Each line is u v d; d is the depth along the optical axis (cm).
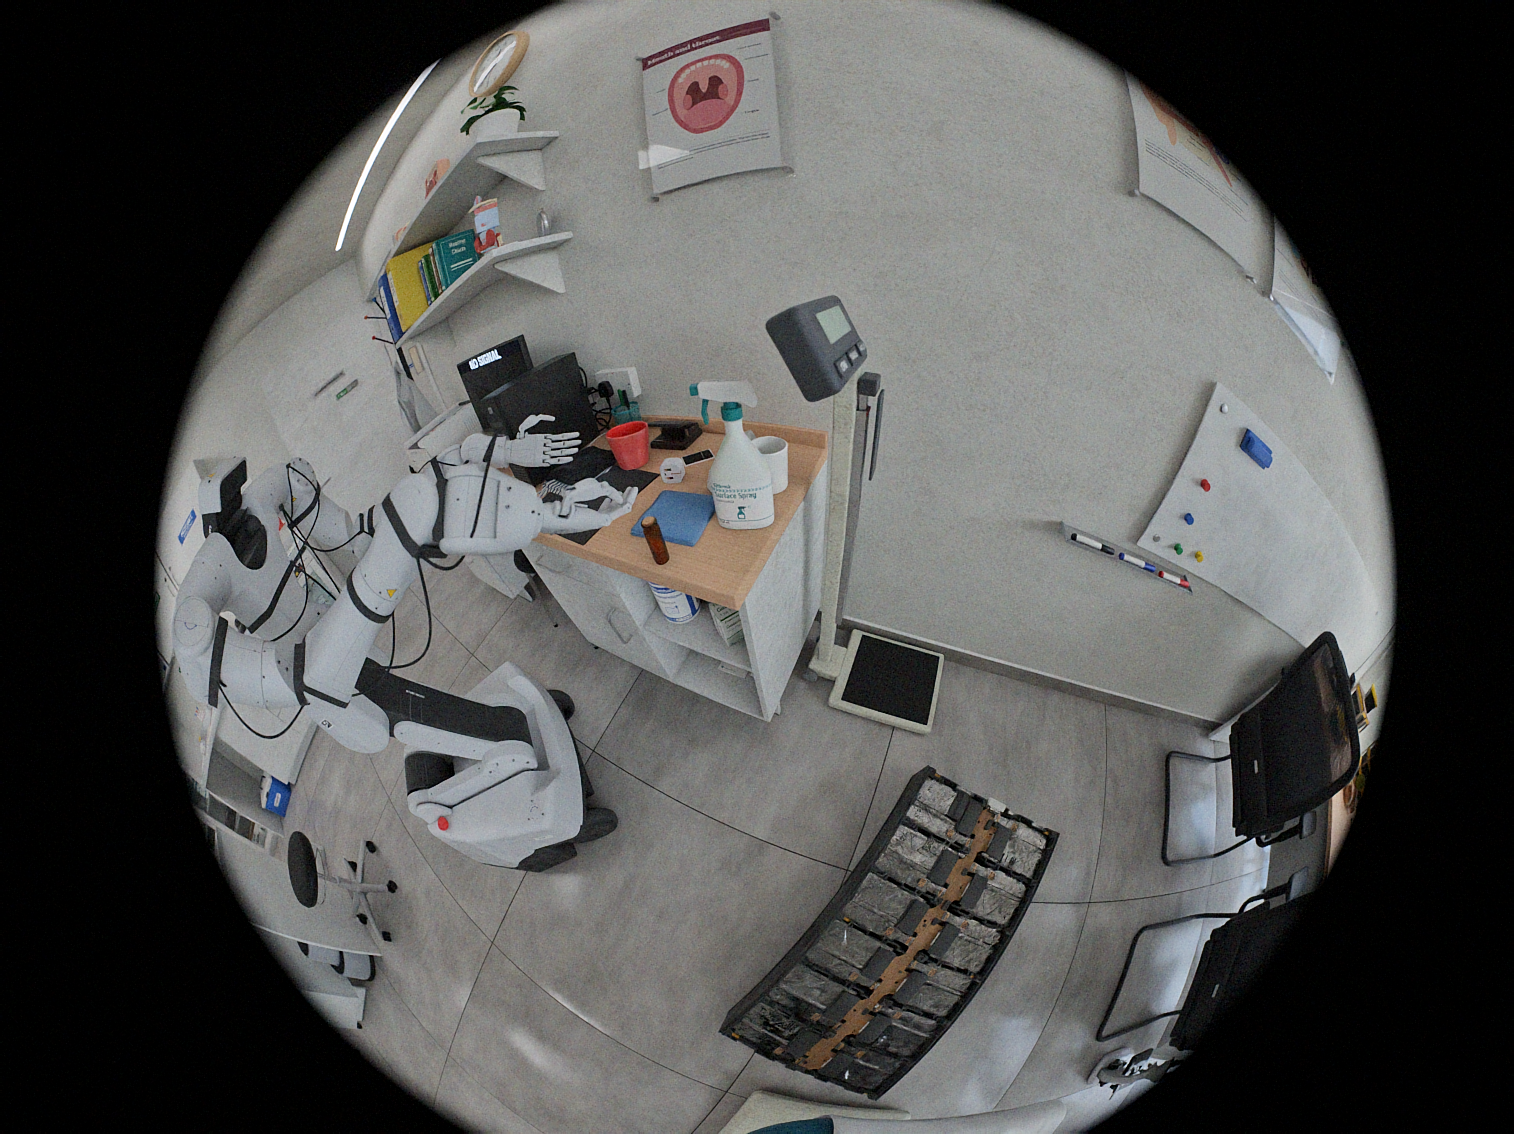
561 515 40.5
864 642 127.2
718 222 49.6
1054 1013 31.9
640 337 77.7
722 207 46.5
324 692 19.6
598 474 83.0
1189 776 70.6
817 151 32.5
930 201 34.6
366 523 45.6
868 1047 36.8
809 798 99.7
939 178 30.1
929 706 109.7
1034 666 109.5
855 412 56.8
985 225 34.0
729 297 63.5
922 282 48.1
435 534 27.6
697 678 115.7
